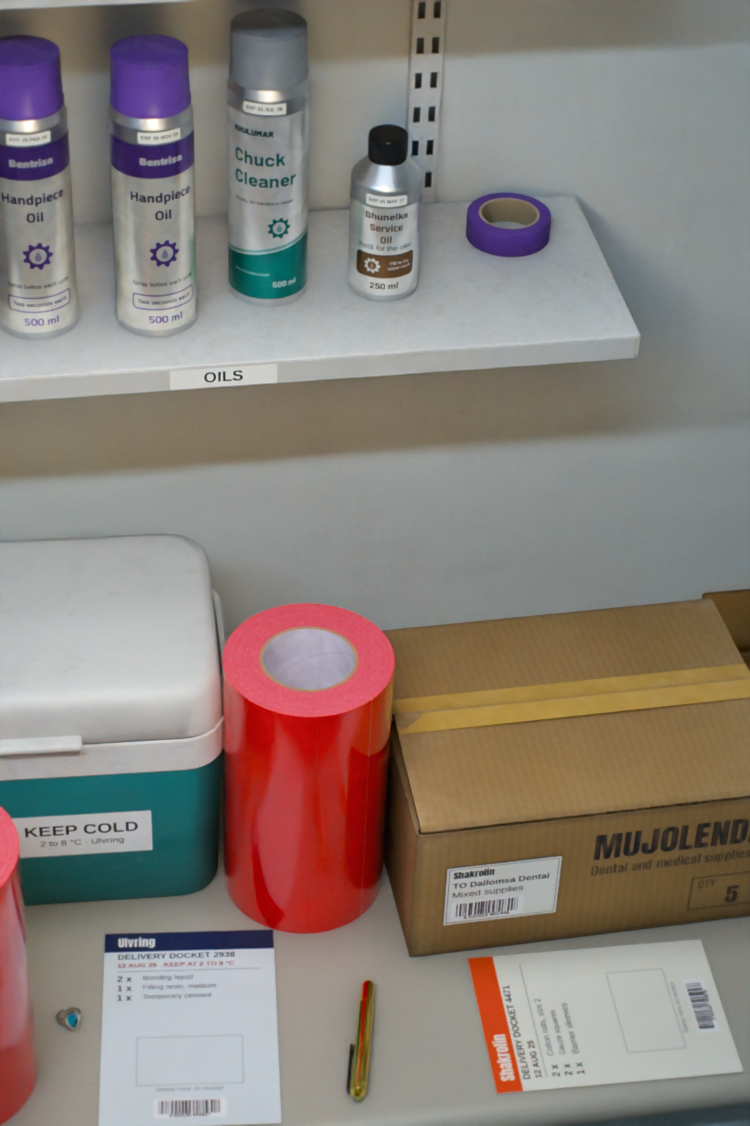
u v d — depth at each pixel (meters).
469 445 2.225
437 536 2.289
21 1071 1.868
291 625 1.974
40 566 2.043
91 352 1.834
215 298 1.901
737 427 2.267
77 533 2.211
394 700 2.047
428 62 1.949
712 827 1.998
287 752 1.913
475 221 1.969
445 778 1.974
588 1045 1.960
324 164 2.007
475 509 2.275
